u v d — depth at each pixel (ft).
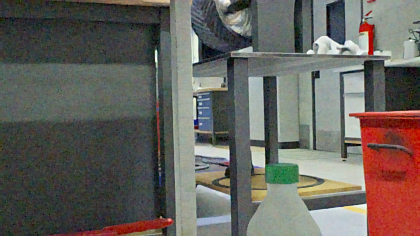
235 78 4.777
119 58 4.434
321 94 19.868
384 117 4.244
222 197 9.843
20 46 4.112
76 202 4.308
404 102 14.320
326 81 19.528
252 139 23.586
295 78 21.276
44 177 4.202
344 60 5.381
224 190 5.602
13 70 4.094
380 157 4.385
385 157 4.327
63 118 4.255
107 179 4.409
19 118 4.118
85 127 4.328
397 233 4.266
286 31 5.417
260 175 6.692
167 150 4.464
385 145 4.122
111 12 4.272
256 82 22.793
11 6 3.963
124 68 4.453
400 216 4.216
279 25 5.381
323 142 19.855
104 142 4.394
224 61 5.125
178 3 3.765
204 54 6.811
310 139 20.635
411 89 14.415
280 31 5.387
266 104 7.668
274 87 7.648
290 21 5.434
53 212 4.235
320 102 19.951
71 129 4.282
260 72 6.773
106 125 4.398
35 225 4.180
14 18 4.055
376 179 4.456
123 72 4.450
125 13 4.320
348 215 7.885
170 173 4.478
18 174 4.122
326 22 19.371
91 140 4.349
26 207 4.150
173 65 3.833
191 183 3.829
